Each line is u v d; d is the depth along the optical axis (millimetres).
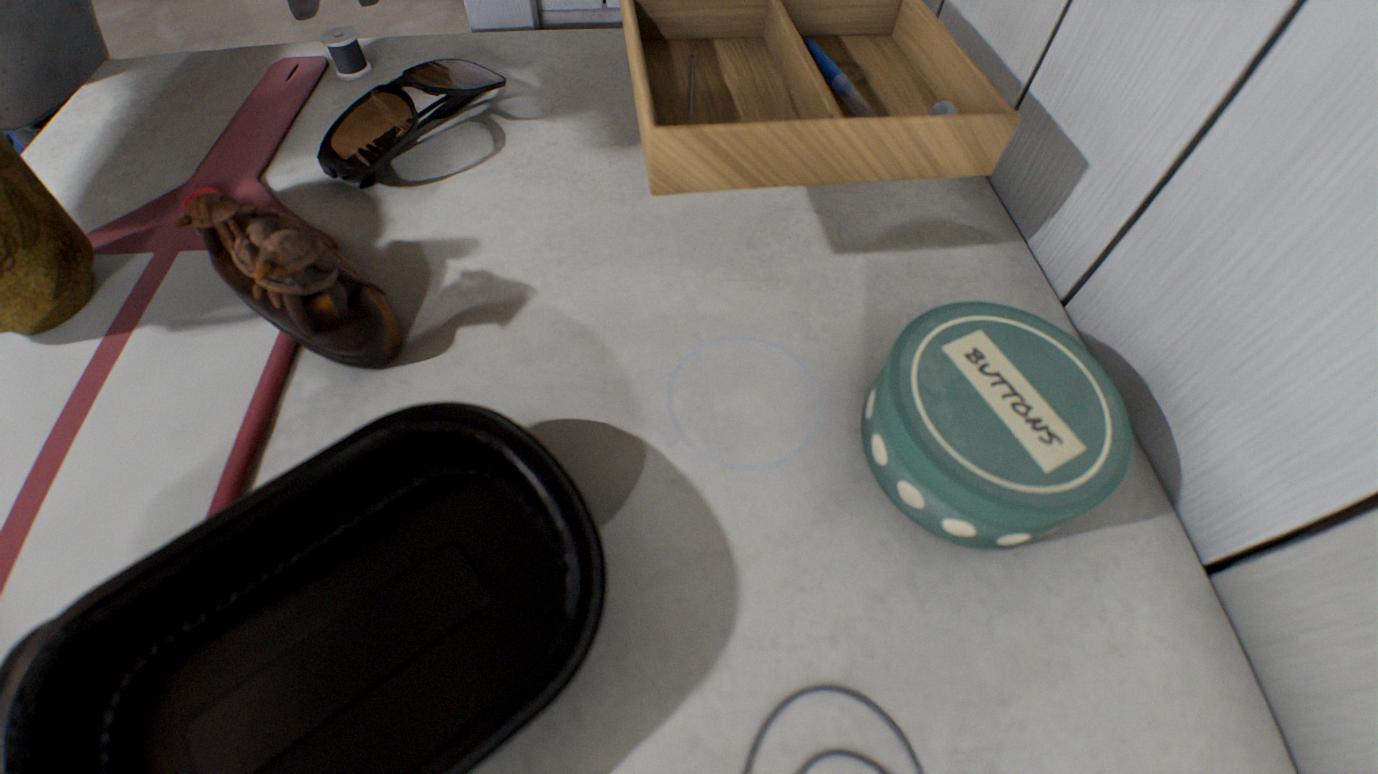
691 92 322
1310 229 203
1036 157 364
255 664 215
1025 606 244
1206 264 251
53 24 445
